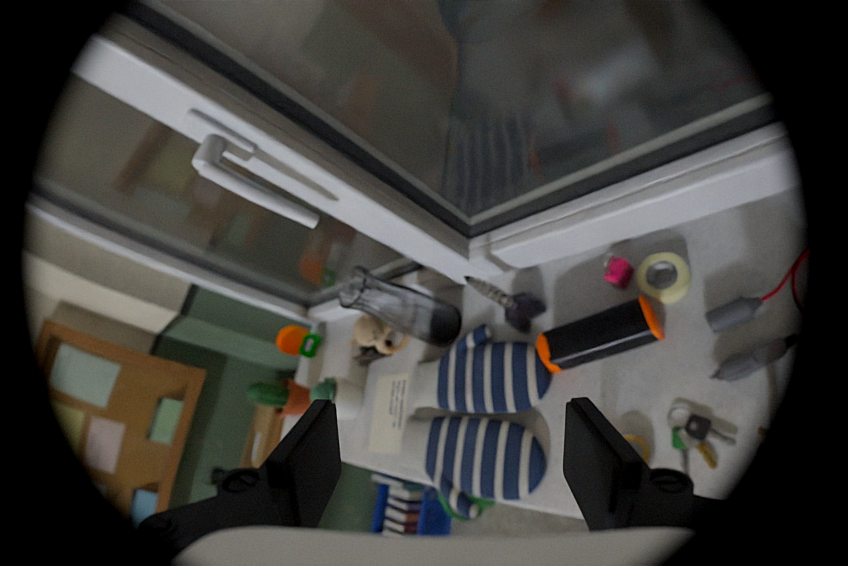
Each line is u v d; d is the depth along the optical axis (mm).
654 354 352
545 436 403
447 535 1375
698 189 300
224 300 866
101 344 975
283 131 337
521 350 458
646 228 365
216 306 848
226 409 1247
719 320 299
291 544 53
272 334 929
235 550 50
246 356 1239
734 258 326
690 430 292
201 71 288
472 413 494
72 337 918
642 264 384
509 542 53
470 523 1347
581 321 385
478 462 430
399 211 419
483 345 511
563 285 472
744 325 297
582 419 101
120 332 1074
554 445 390
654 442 316
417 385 570
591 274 448
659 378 339
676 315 351
